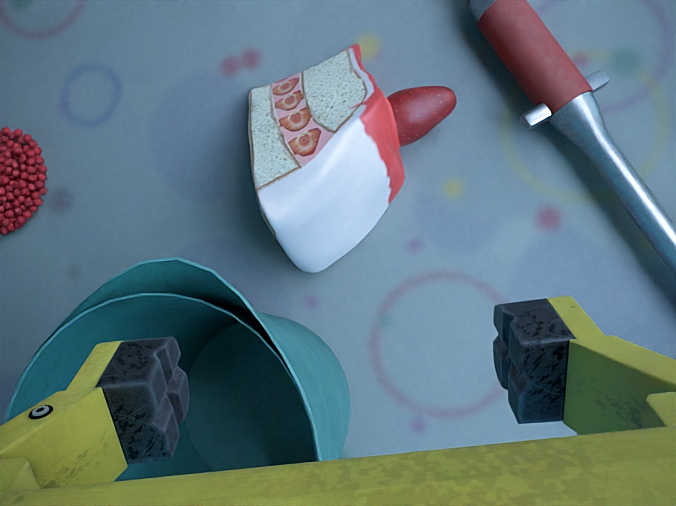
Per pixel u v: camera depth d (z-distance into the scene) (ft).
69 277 1.077
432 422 0.932
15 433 0.284
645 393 0.285
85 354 0.728
